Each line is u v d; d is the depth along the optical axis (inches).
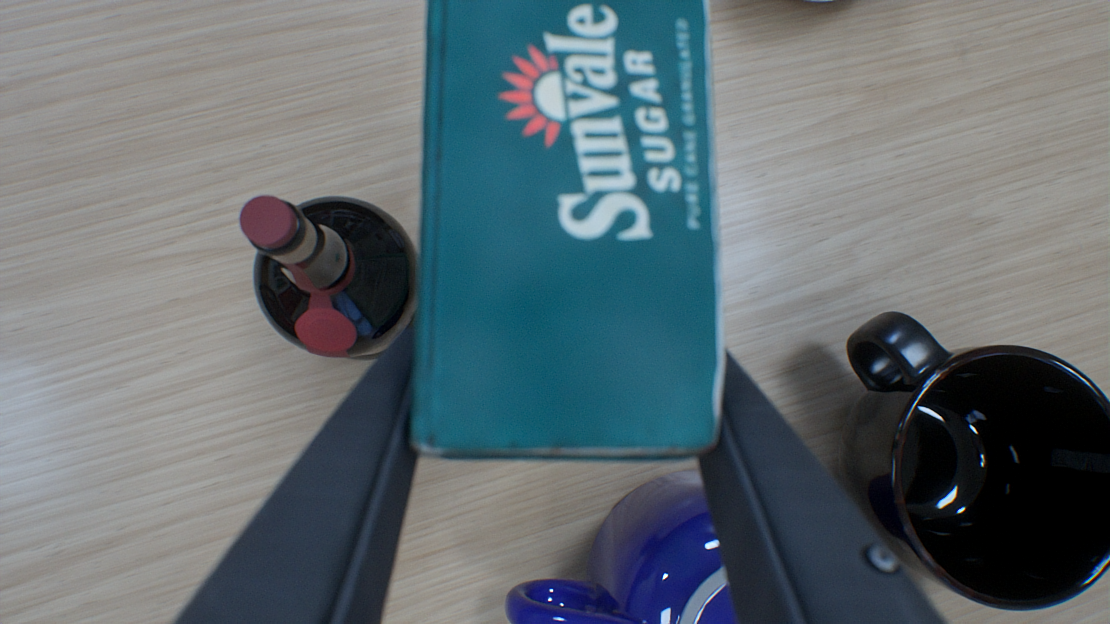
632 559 10.54
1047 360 10.86
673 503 10.99
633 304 3.28
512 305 3.22
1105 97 14.72
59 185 12.61
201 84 13.02
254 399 12.55
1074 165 14.50
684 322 3.30
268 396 12.58
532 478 12.86
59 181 12.62
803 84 14.12
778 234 13.76
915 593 2.52
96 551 12.07
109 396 12.33
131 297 12.53
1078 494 11.59
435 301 3.20
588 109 3.45
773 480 3.04
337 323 9.50
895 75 14.33
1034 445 12.43
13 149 12.60
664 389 3.23
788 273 13.70
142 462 12.28
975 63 14.52
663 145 3.46
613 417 3.20
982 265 14.09
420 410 3.10
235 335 12.63
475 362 3.15
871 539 2.75
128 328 12.47
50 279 12.44
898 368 12.12
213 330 12.60
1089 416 11.22
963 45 14.54
